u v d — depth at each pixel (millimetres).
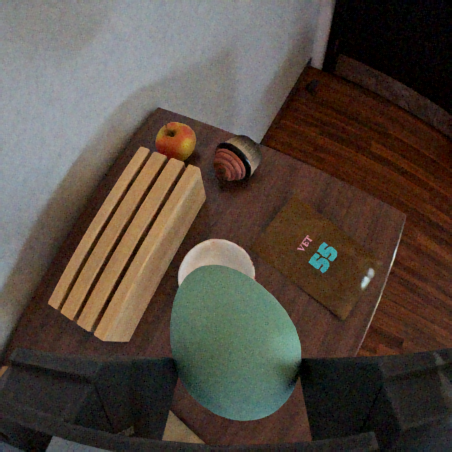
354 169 1435
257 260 426
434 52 1022
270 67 1024
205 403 124
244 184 461
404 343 1173
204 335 122
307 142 1499
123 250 355
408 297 1231
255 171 466
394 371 54
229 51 676
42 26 233
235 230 441
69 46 290
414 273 1259
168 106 576
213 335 120
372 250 415
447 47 952
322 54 1534
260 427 360
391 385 53
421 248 1289
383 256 411
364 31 1192
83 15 273
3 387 54
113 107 435
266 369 116
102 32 321
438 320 1179
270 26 813
